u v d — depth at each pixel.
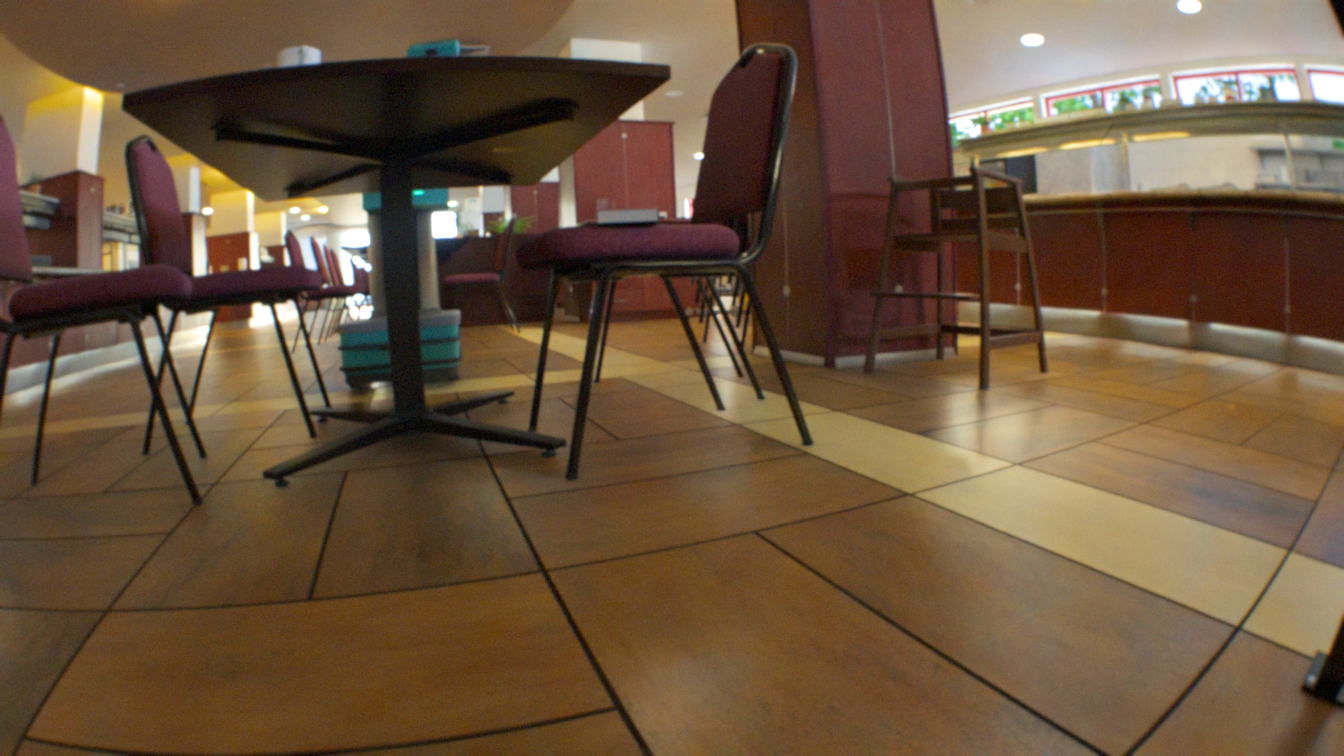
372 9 3.897
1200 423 1.236
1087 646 0.499
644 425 1.599
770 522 0.927
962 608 0.622
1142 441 1.151
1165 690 0.392
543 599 0.719
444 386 2.361
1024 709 0.436
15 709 0.346
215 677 0.509
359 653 0.588
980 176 1.863
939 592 0.666
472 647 0.612
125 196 8.765
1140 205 2.854
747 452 1.312
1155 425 1.268
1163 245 2.750
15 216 0.893
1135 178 5.133
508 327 5.568
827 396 1.868
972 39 5.022
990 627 0.574
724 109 1.442
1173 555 0.632
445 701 0.517
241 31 3.701
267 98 0.872
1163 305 2.813
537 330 5.021
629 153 5.778
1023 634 0.548
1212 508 0.740
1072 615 0.561
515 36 4.865
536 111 1.199
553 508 1.028
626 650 0.607
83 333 4.214
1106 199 2.954
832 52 2.242
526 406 1.906
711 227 1.240
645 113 8.508
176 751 0.385
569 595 0.729
